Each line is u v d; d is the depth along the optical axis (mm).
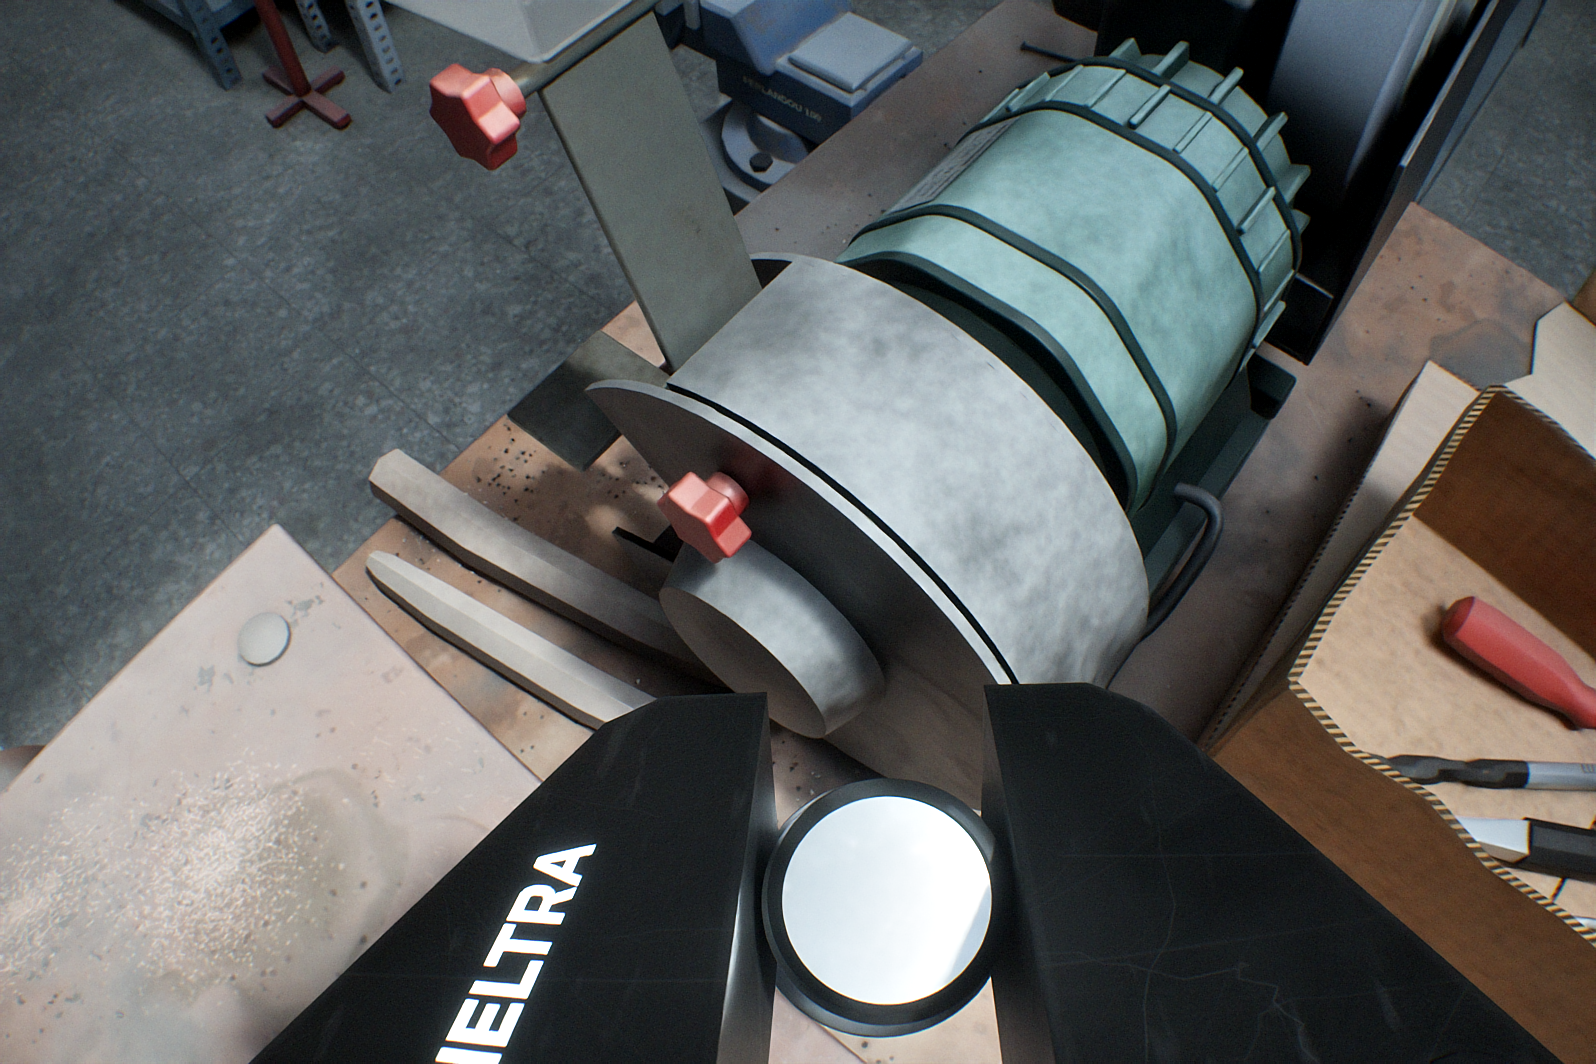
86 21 2156
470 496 500
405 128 1874
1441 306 535
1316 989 69
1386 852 313
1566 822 357
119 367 1649
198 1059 329
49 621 1434
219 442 1566
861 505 257
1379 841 312
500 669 449
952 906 87
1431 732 377
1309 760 314
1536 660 366
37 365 1664
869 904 87
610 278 1677
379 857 363
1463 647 379
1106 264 318
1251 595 462
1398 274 545
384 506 1501
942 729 314
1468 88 455
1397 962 70
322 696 391
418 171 1817
